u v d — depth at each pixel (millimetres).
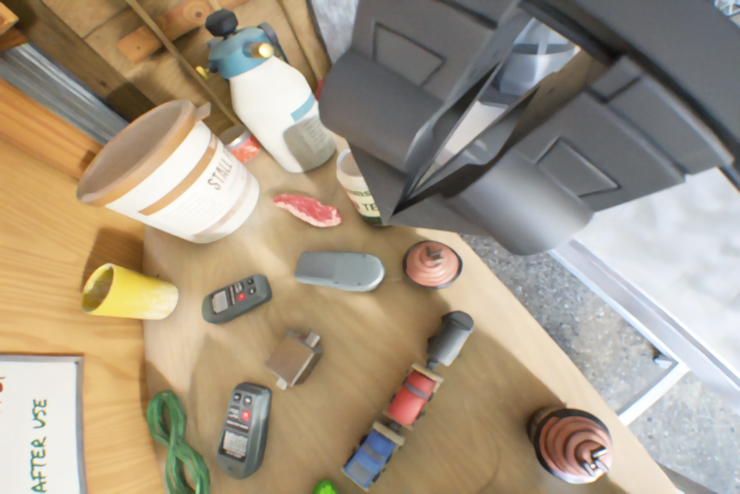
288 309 315
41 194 314
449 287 276
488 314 251
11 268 233
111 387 268
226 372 293
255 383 273
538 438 162
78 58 647
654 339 673
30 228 277
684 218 217
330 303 304
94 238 372
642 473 148
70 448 185
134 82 800
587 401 188
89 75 704
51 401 198
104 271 310
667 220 222
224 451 224
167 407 268
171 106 320
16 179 283
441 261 231
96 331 295
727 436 541
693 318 176
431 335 256
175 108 309
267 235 386
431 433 211
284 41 929
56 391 208
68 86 679
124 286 290
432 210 65
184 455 237
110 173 267
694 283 188
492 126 62
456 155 75
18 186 283
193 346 324
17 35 489
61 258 301
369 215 298
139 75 790
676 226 216
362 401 241
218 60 250
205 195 329
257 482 221
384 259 314
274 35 268
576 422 153
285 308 316
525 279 1011
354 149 59
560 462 142
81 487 169
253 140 489
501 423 200
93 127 730
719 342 161
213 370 299
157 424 263
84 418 219
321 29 890
